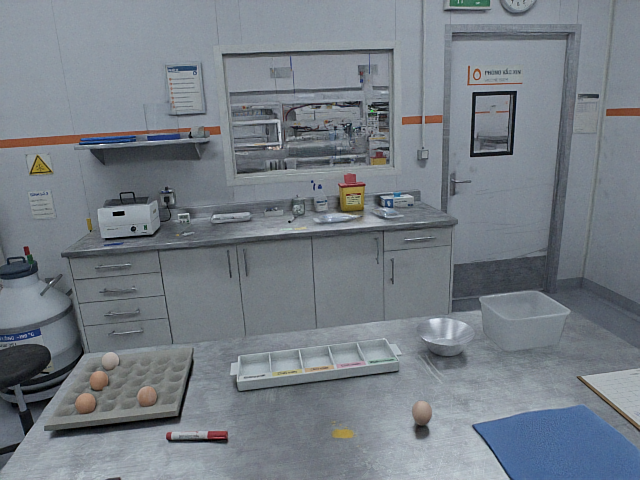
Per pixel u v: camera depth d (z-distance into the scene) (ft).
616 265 10.825
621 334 9.629
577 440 2.826
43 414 3.378
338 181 10.294
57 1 8.466
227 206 9.853
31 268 7.883
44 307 7.852
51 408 3.450
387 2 9.391
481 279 11.816
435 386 3.518
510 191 11.254
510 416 3.091
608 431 2.879
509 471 2.611
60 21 8.569
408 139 10.272
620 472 2.545
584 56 10.360
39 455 2.939
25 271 7.801
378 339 4.117
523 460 2.693
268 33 9.211
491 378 3.579
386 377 3.677
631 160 10.096
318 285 8.635
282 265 8.414
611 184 10.765
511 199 11.319
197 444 3.000
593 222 11.490
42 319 7.738
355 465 2.753
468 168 10.915
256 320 8.640
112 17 8.692
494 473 2.625
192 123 9.470
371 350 4.091
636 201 10.060
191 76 9.169
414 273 8.877
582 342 4.040
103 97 9.065
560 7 9.961
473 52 10.163
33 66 8.709
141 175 9.600
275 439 3.017
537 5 9.873
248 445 2.971
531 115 10.788
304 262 8.464
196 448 2.963
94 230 9.153
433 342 4.174
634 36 9.659
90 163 9.373
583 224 11.597
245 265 8.156
